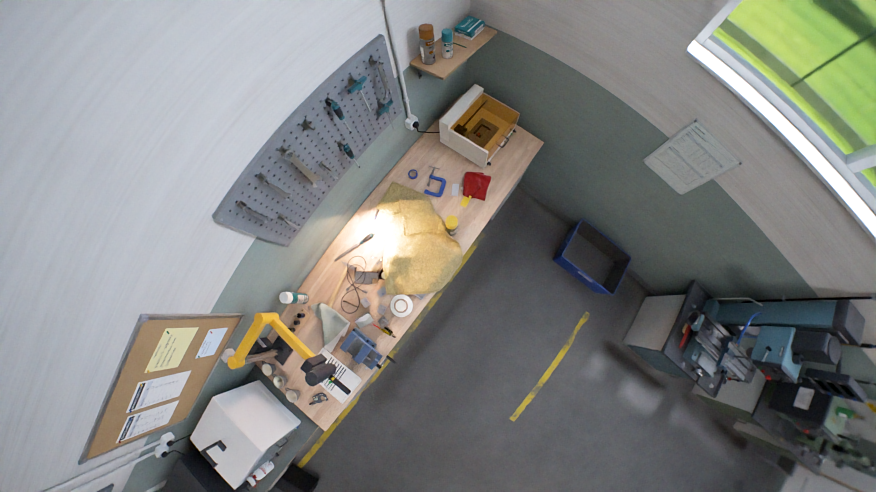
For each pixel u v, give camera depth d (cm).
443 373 229.1
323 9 59.6
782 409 110.4
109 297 49.7
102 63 26.6
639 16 67.1
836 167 51.4
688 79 72.5
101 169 36.0
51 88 21.9
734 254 114.9
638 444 200.6
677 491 182.7
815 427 88.7
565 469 202.7
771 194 74.7
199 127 53.5
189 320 85.0
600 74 102.3
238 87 56.4
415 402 225.2
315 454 217.3
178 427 107.3
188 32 36.4
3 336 26.8
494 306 237.7
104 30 24.1
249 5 43.0
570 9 83.3
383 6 74.7
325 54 73.2
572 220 238.2
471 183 164.6
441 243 159.0
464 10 111.3
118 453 70.1
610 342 224.5
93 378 51.3
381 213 165.0
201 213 69.8
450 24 112.3
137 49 30.3
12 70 16.6
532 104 153.1
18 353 30.2
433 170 167.2
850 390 61.6
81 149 30.6
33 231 27.8
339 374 148.7
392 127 140.6
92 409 53.4
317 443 219.7
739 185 86.0
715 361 132.1
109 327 52.4
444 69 109.7
